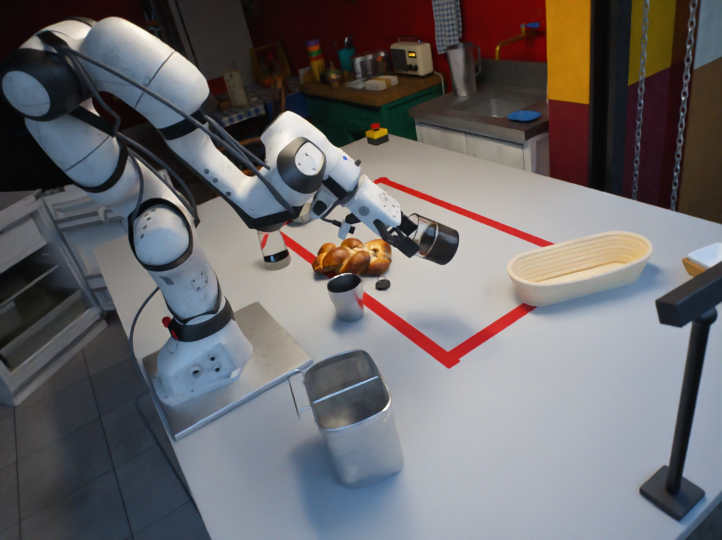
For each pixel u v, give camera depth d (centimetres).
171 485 185.2
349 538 77.5
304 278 143.5
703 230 124.9
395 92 246.8
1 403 246.1
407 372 104.7
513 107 217.8
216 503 87.4
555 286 107.7
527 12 203.5
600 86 150.3
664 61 164.9
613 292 112.5
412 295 126.6
